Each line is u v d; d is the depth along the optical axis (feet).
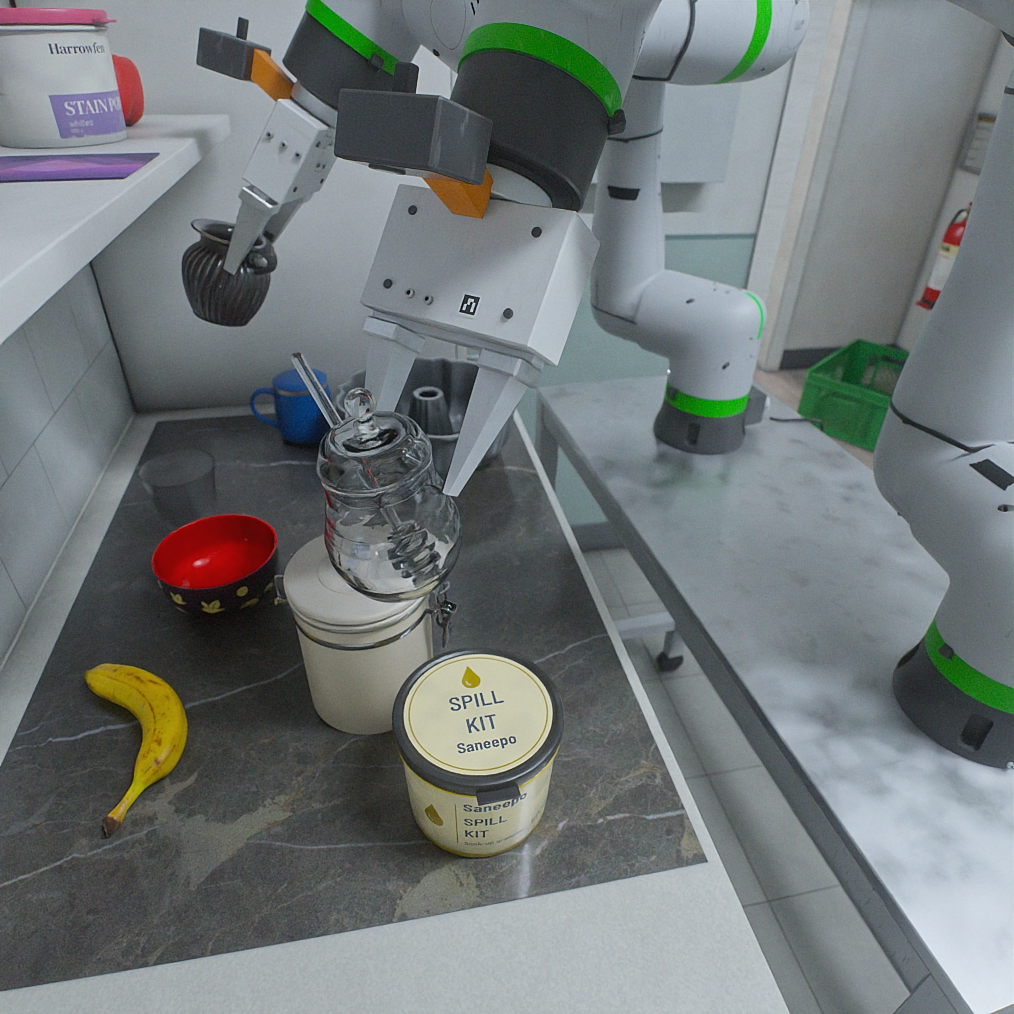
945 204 10.781
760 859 4.820
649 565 3.068
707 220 5.819
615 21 1.263
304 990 1.501
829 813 2.023
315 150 2.156
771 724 2.267
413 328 1.463
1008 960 1.673
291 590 1.848
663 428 3.796
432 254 1.398
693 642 2.751
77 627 2.387
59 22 1.918
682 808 1.882
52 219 1.304
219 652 2.311
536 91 1.245
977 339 2.074
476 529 2.915
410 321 1.466
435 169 1.074
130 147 2.100
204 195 3.226
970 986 1.626
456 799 1.590
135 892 1.658
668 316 3.510
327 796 1.887
